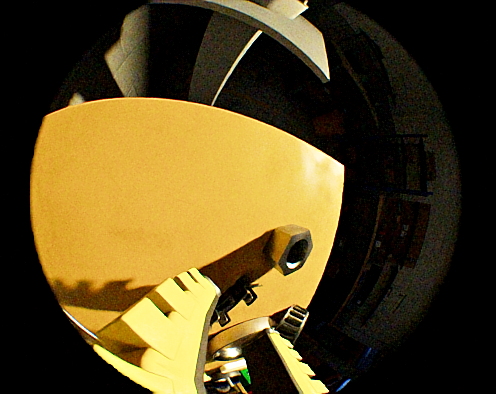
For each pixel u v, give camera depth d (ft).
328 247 0.428
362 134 6.112
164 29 0.719
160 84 2.300
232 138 0.213
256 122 0.230
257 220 0.253
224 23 0.302
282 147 0.264
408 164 3.326
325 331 5.339
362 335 2.836
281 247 0.230
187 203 0.191
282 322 0.259
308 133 5.064
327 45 1.898
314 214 0.343
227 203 0.221
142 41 0.549
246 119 0.220
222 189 0.215
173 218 0.182
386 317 2.182
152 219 0.166
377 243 4.068
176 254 0.187
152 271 0.166
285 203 0.283
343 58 1.650
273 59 3.608
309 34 0.291
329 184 0.371
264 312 0.310
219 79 0.887
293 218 0.301
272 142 0.251
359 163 6.381
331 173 0.373
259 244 0.262
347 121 6.815
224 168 0.212
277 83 4.078
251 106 3.695
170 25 0.739
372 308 3.543
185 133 0.176
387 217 4.626
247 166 0.231
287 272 0.238
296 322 0.249
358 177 6.335
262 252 0.268
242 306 0.265
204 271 0.212
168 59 1.931
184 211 0.189
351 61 1.816
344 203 6.442
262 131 0.238
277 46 2.801
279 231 0.256
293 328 0.232
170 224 0.180
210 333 0.228
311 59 0.278
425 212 2.205
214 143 0.200
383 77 1.811
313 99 4.237
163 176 0.169
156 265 0.170
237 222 0.233
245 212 0.239
